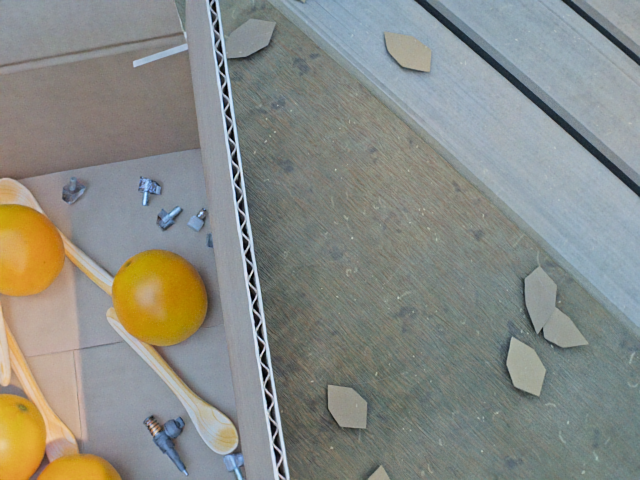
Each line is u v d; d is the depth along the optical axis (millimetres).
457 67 566
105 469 442
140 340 469
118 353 506
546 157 545
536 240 532
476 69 565
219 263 315
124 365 503
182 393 486
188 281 463
